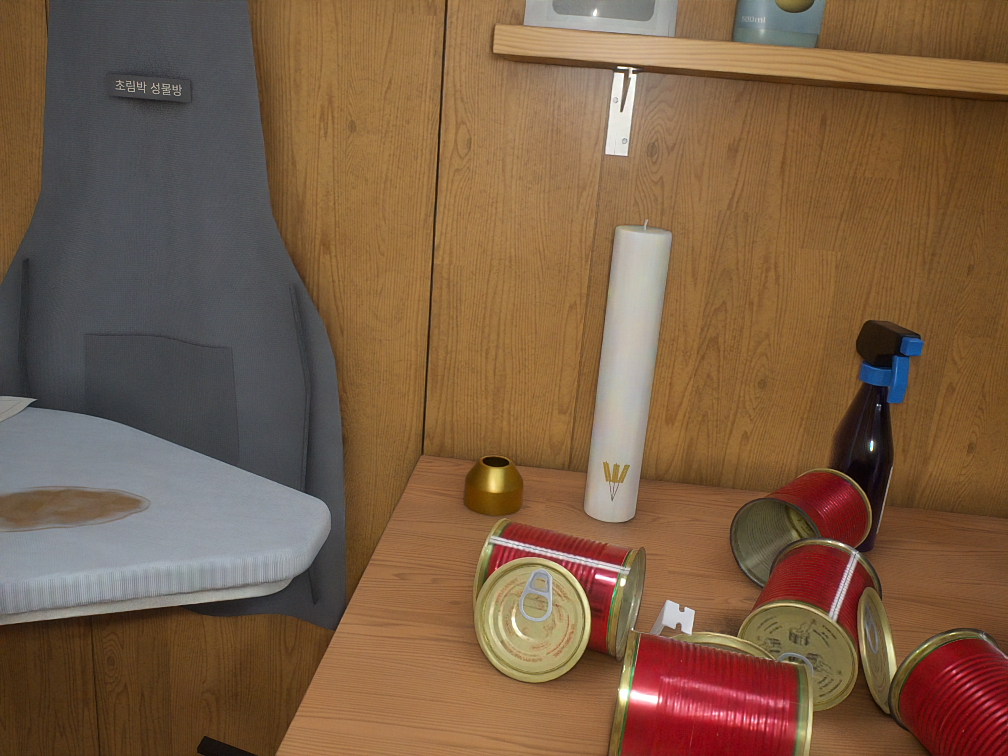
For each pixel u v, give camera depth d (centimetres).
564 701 66.5
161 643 121.3
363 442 110.0
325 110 98.6
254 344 103.9
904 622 80.7
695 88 94.6
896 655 75.7
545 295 102.6
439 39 95.4
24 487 85.5
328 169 100.5
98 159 98.4
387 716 63.4
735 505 101.5
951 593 86.4
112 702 125.0
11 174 103.8
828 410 103.7
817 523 80.4
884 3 90.7
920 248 97.5
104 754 127.8
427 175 99.7
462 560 85.0
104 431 99.7
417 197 100.5
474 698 66.0
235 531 80.7
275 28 96.5
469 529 91.0
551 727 63.7
